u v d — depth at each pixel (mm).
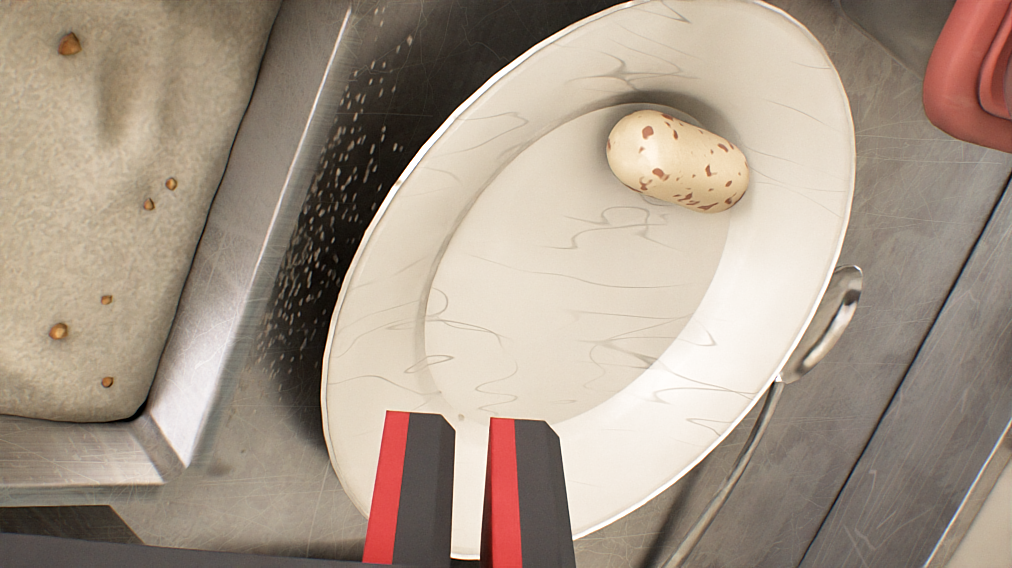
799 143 530
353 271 436
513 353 518
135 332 402
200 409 399
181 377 406
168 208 387
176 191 385
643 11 447
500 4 442
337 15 361
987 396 653
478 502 532
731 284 561
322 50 365
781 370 618
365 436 478
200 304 399
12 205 363
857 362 658
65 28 347
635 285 536
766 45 489
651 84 480
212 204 396
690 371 570
